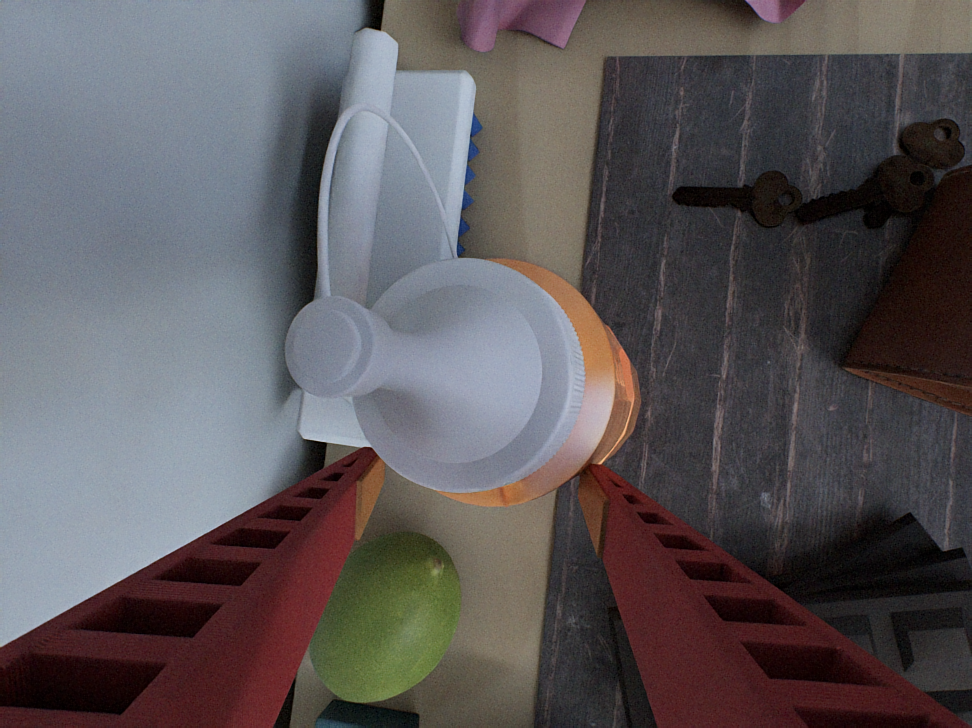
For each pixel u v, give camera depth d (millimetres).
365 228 192
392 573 198
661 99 242
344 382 51
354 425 221
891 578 196
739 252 231
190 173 186
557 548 237
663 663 64
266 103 222
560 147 252
